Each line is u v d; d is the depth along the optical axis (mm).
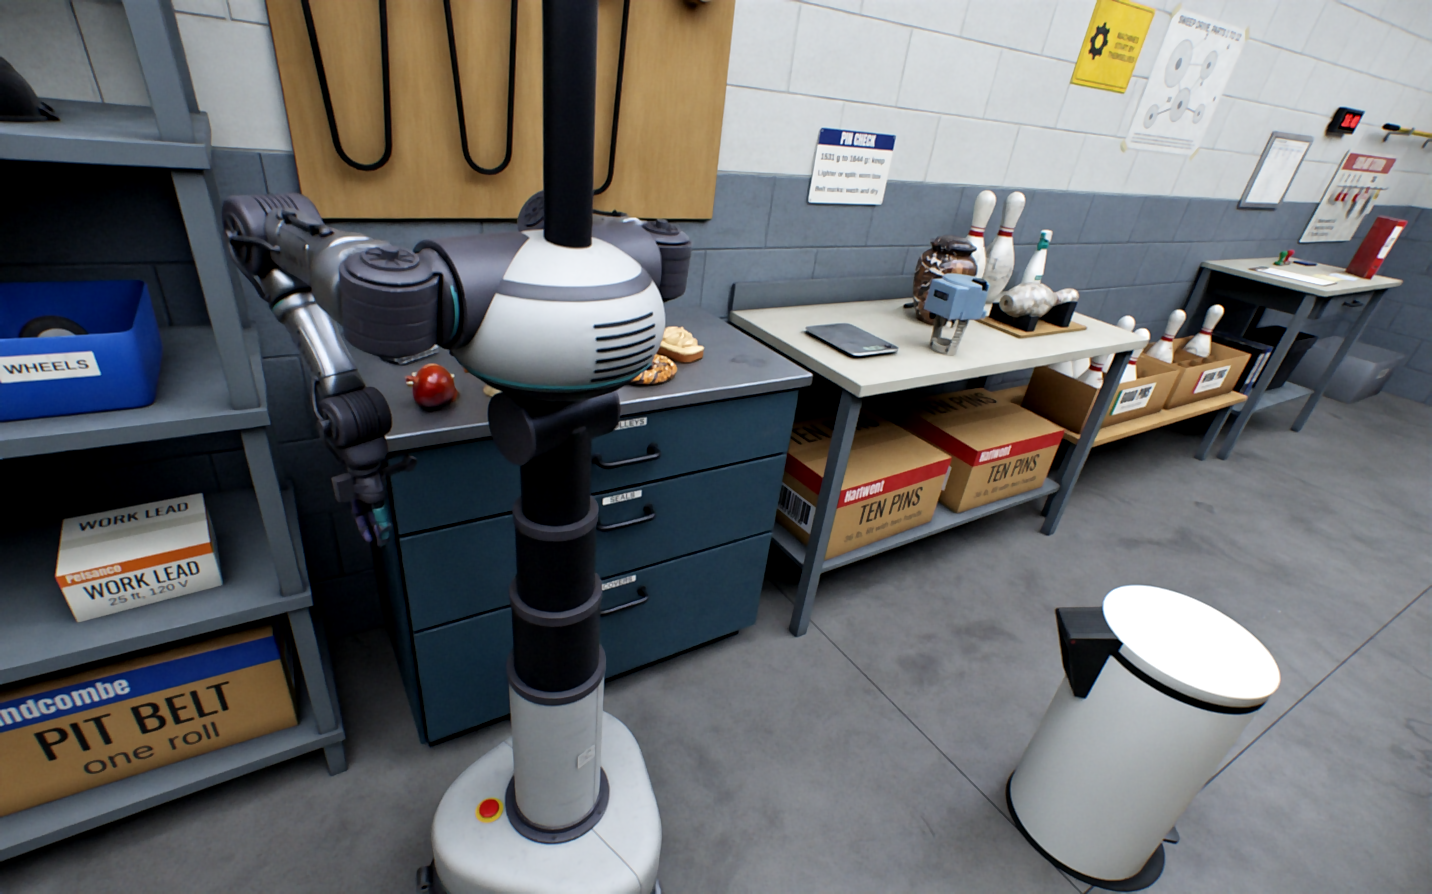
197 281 1298
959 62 2031
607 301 700
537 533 879
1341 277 3492
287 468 1551
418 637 1340
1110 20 2284
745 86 1706
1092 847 1435
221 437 1448
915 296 2109
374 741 1575
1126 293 3222
